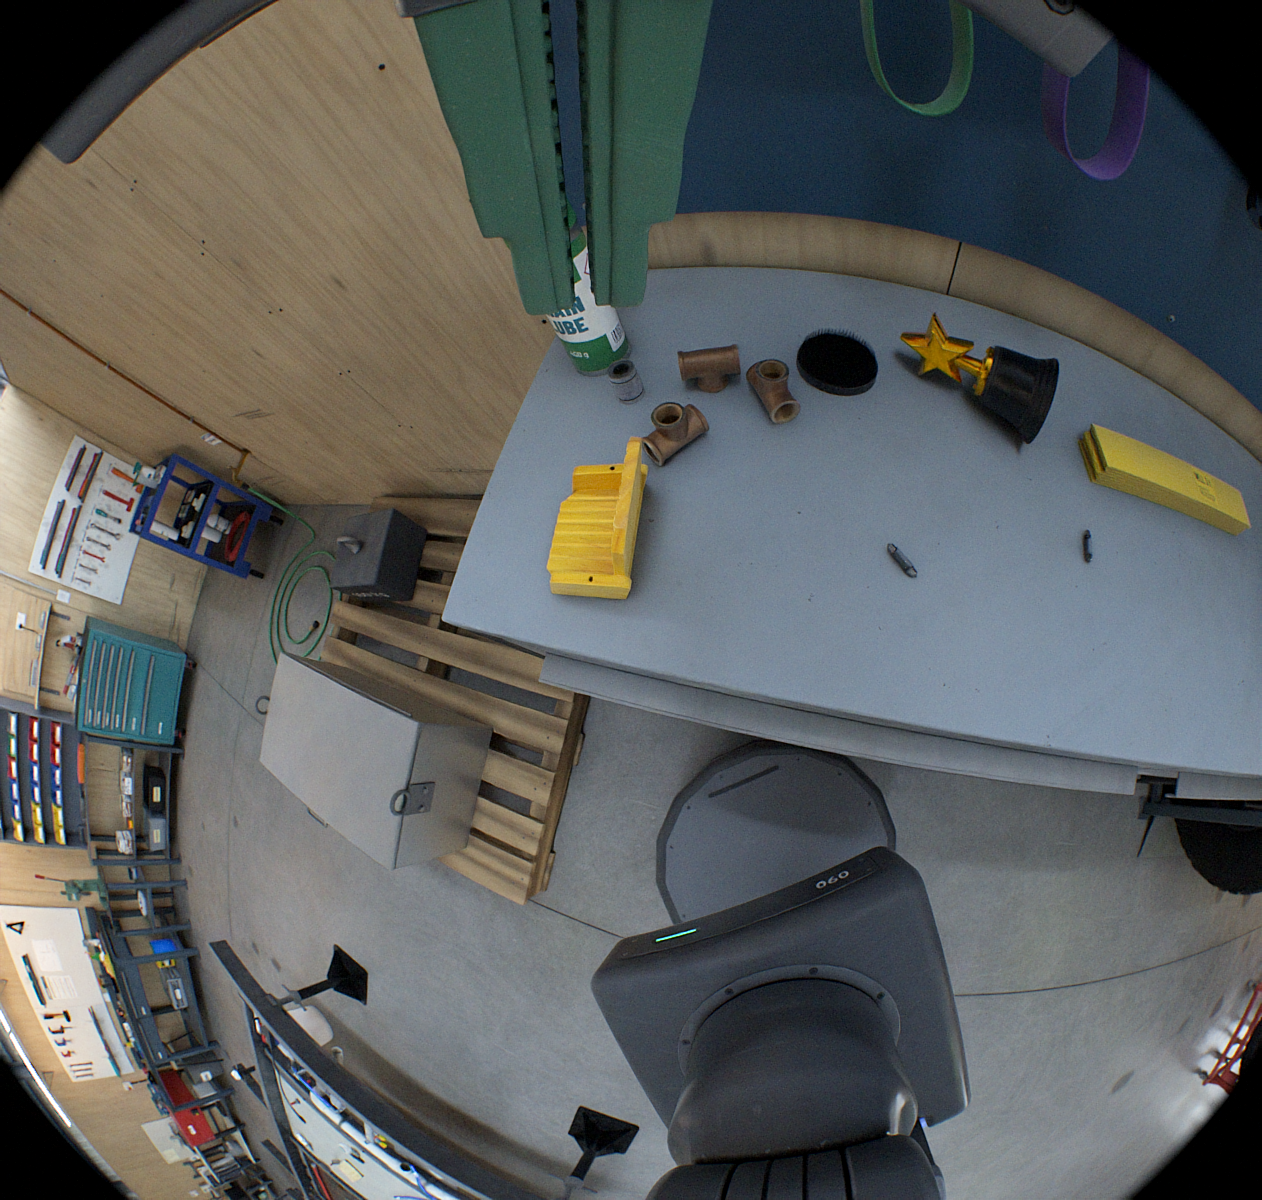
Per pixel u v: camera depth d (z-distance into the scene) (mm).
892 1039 151
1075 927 633
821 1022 159
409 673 1312
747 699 361
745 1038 165
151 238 234
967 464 288
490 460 1156
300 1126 644
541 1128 894
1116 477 217
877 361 333
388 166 292
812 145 223
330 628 1699
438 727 952
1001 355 229
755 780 872
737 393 364
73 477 1088
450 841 1038
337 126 204
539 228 52
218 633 2122
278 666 1099
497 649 1236
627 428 386
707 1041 186
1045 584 247
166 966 1405
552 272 64
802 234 348
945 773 944
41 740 934
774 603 311
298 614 1811
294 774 978
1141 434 221
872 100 145
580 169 311
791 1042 149
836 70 128
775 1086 126
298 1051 690
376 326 634
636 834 1145
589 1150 730
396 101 194
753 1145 96
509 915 1175
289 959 1376
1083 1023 452
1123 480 214
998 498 274
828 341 331
